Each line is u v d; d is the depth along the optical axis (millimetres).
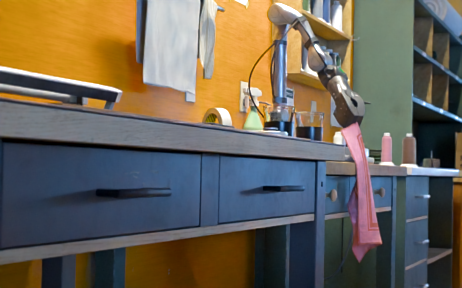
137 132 1036
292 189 1554
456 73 6388
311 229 1804
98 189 1015
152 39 2431
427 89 5231
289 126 2259
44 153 920
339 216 2520
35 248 910
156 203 1154
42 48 2113
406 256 3357
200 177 1285
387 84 4687
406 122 4639
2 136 810
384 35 4702
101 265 2279
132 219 1095
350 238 3318
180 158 1219
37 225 910
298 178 1699
